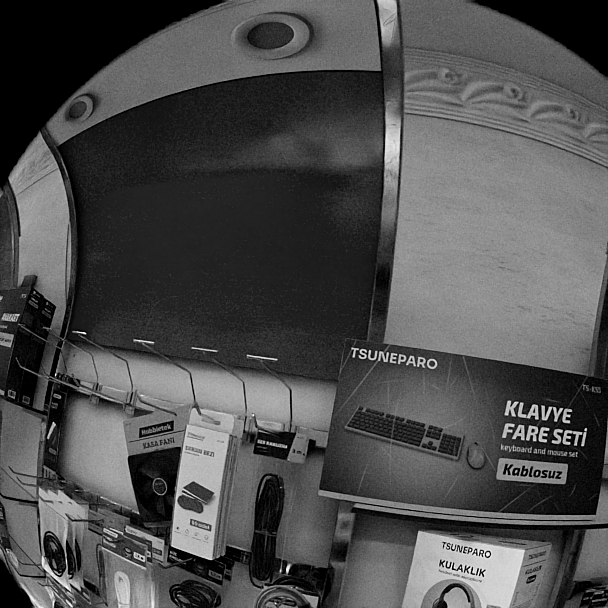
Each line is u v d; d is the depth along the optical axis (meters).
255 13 0.282
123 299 0.778
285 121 0.536
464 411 0.601
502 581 0.441
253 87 0.467
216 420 0.560
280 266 0.717
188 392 0.746
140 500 0.604
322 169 0.608
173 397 0.747
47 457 0.703
